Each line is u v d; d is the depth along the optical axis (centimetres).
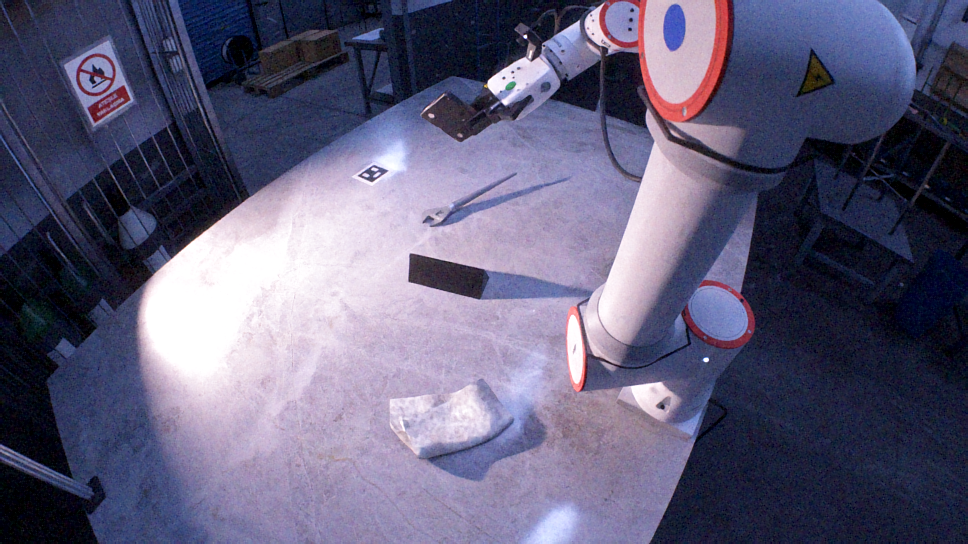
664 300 35.9
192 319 78.1
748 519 118.5
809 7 13.8
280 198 107.4
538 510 54.1
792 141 19.3
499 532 51.9
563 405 65.9
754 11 14.0
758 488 126.4
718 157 21.5
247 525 49.9
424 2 236.1
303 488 55.4
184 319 78.0
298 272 87.5
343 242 93.8
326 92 387.6
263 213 103.1
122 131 118.9
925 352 155.9
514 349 73.7
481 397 64.8
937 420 126.6
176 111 136.0
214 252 93.1
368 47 278.1
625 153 118.8
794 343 171.3
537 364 71.5
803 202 230.7
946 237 229.3
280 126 339.2
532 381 69.2
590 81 384.7
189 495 51.7
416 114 138.5
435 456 60.3
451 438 60.7
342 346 74.3
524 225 96.3
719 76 16.2
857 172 281.7
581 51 59.3
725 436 143.8
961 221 248.1
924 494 104.1
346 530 51.3
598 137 125.3
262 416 63.6
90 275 113.2
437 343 74.8
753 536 113.5
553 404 66.1
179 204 158.5
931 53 202.3
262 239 95.7
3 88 67.0
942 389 137.7
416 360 72.4
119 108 80.5
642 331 41.1
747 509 121.4
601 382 49.6
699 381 53.0
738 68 15.7
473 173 111.4
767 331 177.6
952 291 131.8
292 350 73.4
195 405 63.9
